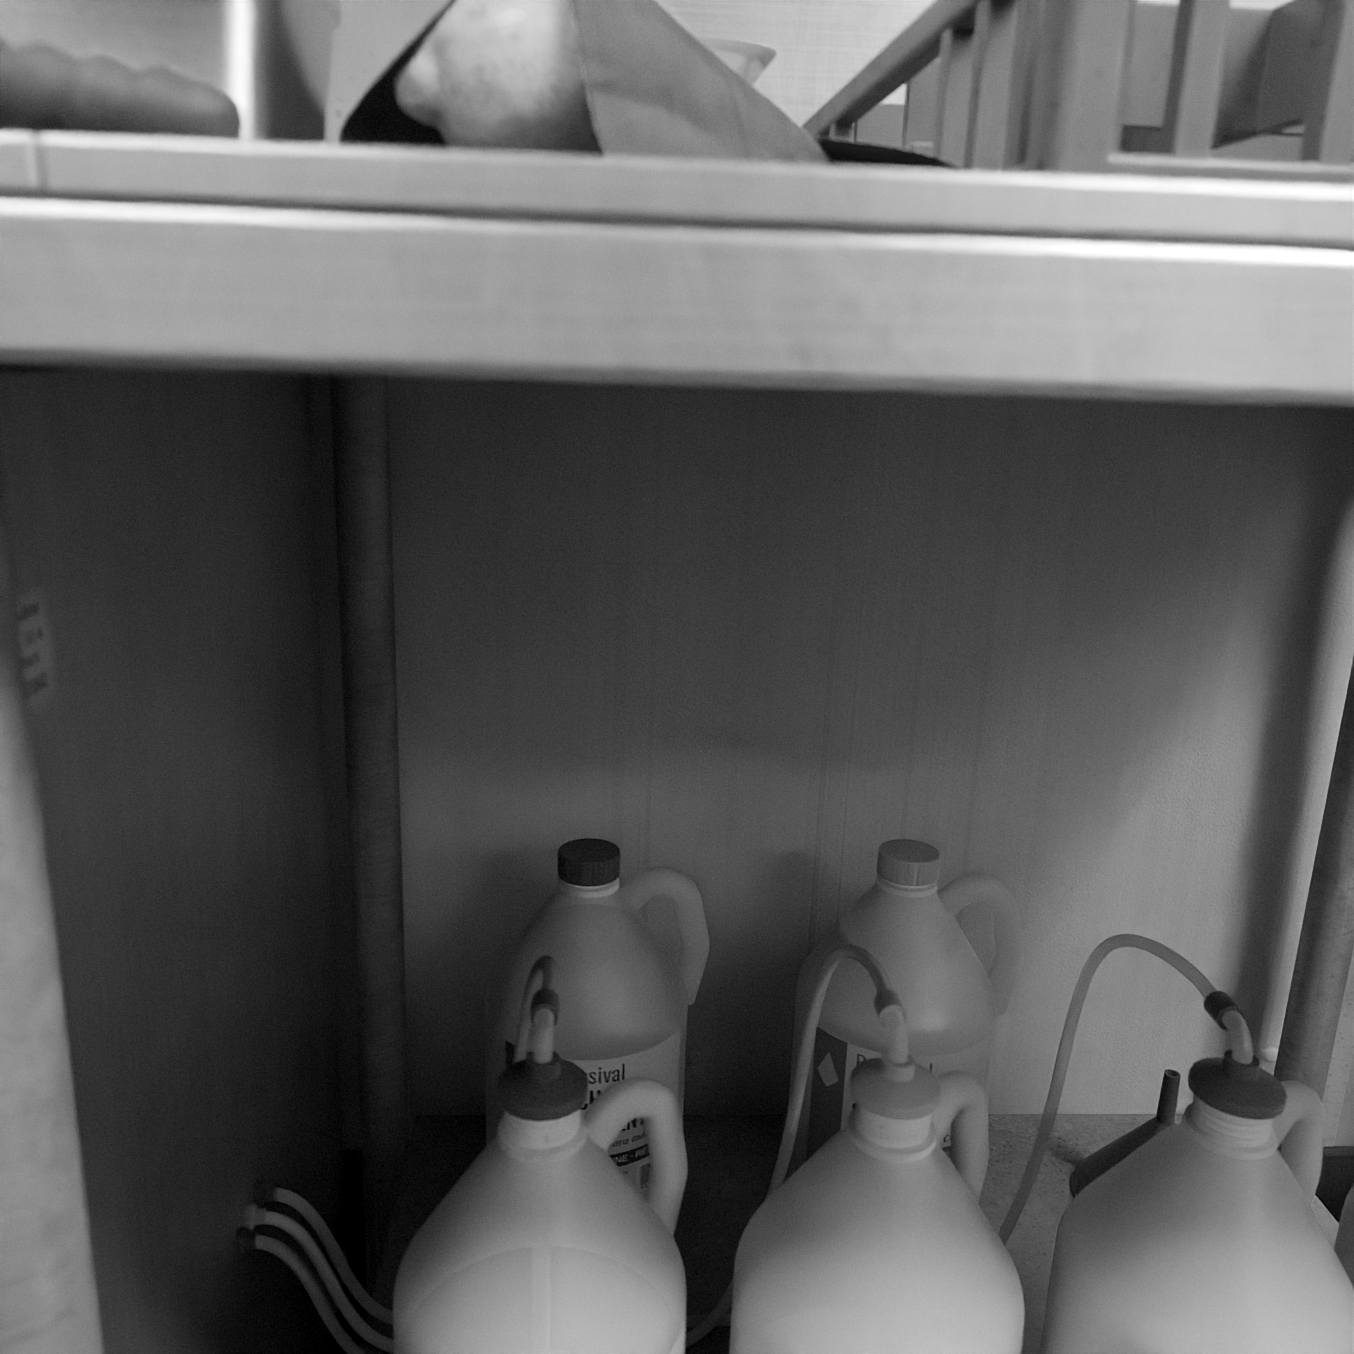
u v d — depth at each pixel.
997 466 0.976
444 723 1.011
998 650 1.018
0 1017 0.335
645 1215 0.643
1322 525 1.002
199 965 0.684
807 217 0.256
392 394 0.938
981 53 0.435
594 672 1.006
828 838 1.056
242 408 0.747
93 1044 0.541
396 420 0.943
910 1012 0.883
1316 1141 0.685
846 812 1.051
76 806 0.519
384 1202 1.041
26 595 0.469
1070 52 0.359
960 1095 0.662
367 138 0.493
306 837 0.932
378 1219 1.045
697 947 0.930
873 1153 0.617
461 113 0.392
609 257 0.256
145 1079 0.605
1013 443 0.971
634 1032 0.871
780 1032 1.106
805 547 0.986
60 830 0.504
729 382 0.266
